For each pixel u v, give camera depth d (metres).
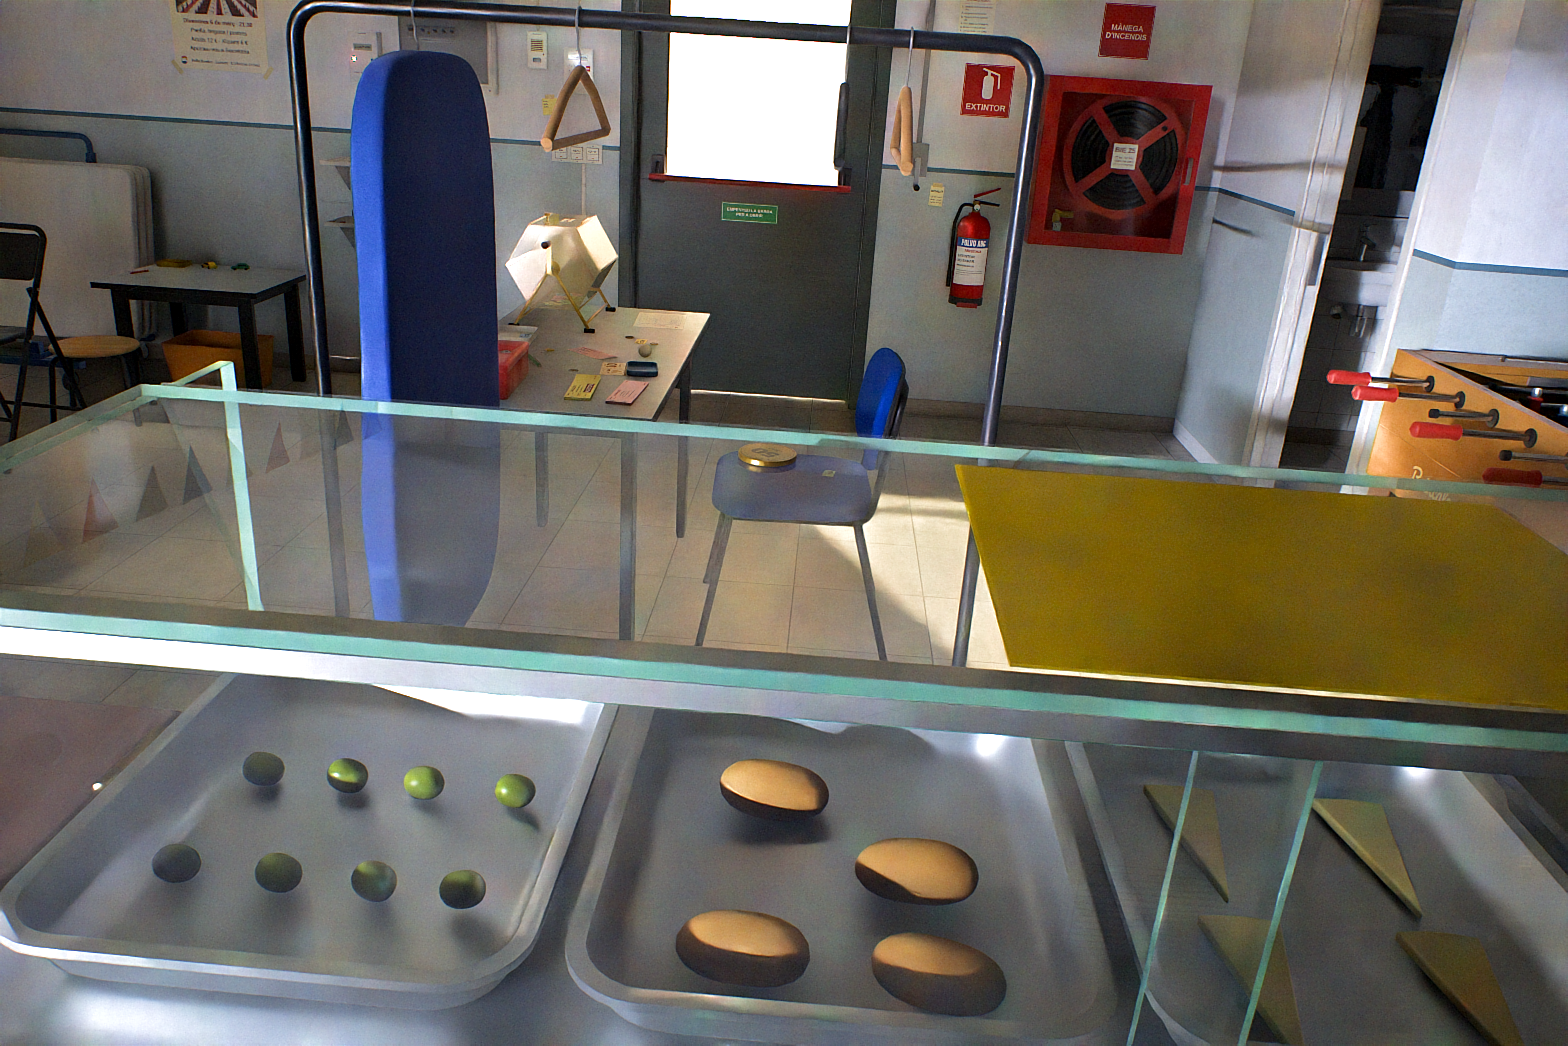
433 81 1.685
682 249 5.335
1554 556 0.423
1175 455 5.078
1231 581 0.383
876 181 5.065
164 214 5.299
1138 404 5.372
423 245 1.698
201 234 5.324
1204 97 4.673
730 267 5.352
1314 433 5.367
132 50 5.046
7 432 4.430
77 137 5.132
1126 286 5.180
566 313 3.553
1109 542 0.409
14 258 4.091
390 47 4.984
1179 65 4.839
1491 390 2.610
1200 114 4.697
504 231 5.244
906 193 5.087
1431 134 3.204
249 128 5.139
